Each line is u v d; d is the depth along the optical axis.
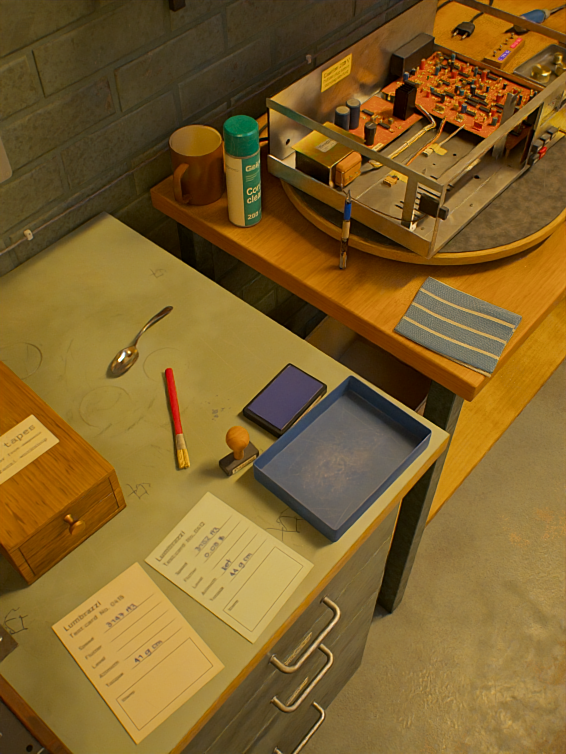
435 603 1.676
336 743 1.502
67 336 1.022
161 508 0.864
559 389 2.037
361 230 1.090
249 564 0.821
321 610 0.969
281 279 1.116
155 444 0.917
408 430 0.927
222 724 0.882
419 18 1.253
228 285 1.586
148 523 0.853
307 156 1.086
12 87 0.955
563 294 1.096
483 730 1.517
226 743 0.950
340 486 0.880
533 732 1.515
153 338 1.020
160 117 1.179
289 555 0.828
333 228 1.097
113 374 0.982
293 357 1.000
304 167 1.114
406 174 0.969
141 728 0.720
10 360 0.996
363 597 1.146
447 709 1.541
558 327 1.911
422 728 1.519
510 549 1.755
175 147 1.163
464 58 1.302
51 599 0.799
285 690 1.060
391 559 1.492
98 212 1.185
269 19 1.254
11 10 0.899
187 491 0.878
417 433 0.917
